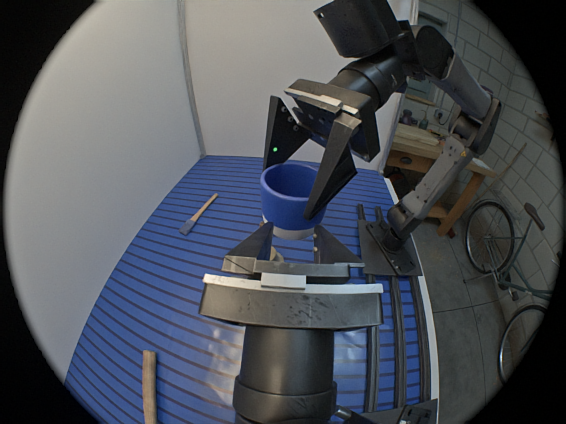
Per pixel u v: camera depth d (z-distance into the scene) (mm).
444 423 364
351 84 141
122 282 395
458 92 162
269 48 530
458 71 131
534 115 501
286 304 85
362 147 161
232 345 323
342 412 76
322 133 182
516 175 858
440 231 1498
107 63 260
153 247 495
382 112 628
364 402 223
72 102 210
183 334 327
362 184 735
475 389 446
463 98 169
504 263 783
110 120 348
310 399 57
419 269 416
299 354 73
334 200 659
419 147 954
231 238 534
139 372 236
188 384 245
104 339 265
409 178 1798
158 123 552
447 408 441
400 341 295
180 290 406
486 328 759
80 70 192
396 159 1098
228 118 761
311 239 534
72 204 275
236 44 525
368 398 219
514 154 854
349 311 82
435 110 1220
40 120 140
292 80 612
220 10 419
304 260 484
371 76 136
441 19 632
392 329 334
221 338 332
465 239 1369
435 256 1354
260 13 430
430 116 1283
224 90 669
